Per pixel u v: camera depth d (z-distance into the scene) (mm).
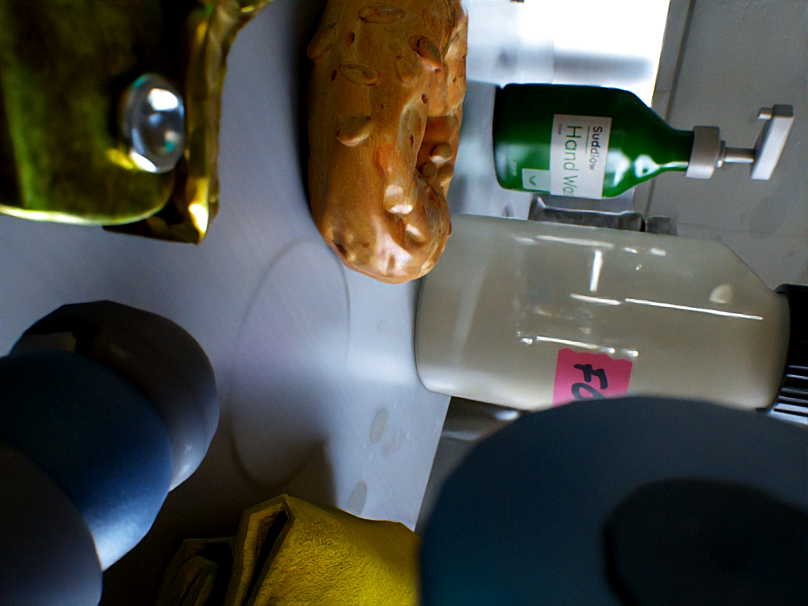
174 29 62
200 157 53
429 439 366
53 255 98
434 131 208
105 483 58
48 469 56
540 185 428
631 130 378
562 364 276
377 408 265
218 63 54
